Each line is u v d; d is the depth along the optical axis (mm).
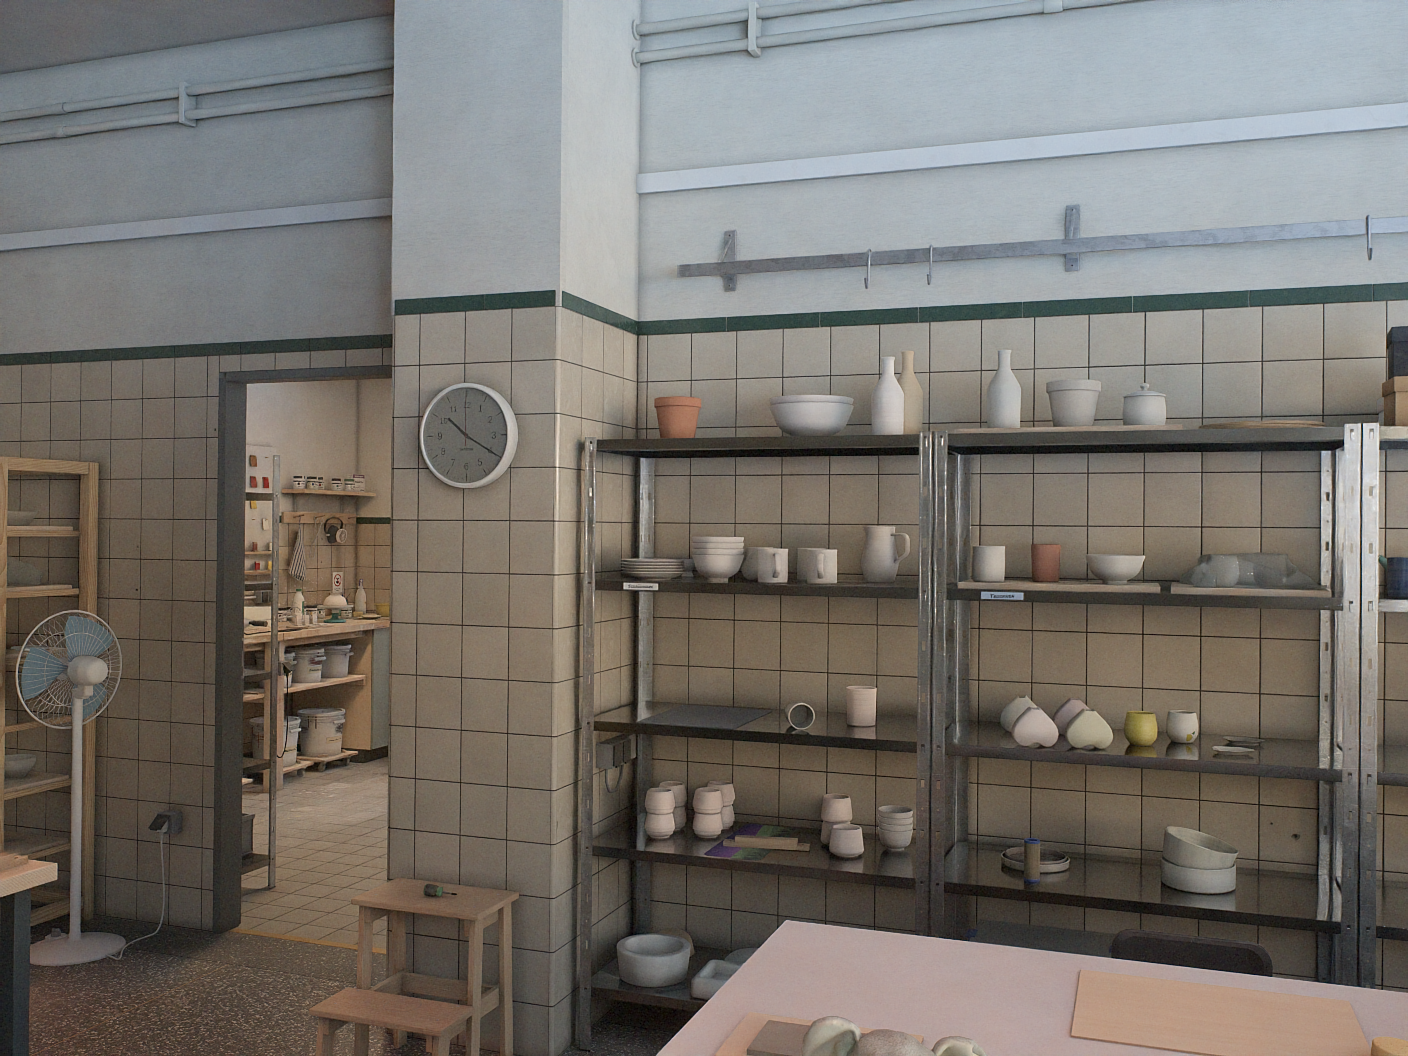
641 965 3625
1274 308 3456
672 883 4040
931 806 3304
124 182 4824
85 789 4781
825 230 3887
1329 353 3408
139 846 4773
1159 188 3559
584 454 3723
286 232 4568
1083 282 3626
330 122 4507
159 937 4602
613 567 3928
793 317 3916
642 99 4098
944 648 3296
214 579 4664
